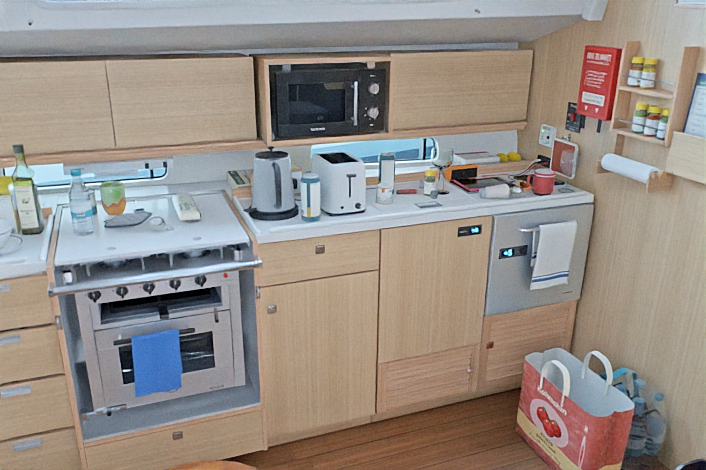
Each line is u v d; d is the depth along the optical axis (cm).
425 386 254.4
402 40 253.0
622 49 228.5
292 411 234.8
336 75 237.7
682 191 213.8
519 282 250.9
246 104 239.5
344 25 220.3
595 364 265.6
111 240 200.2
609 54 231.1
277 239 208.2
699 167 200.6
